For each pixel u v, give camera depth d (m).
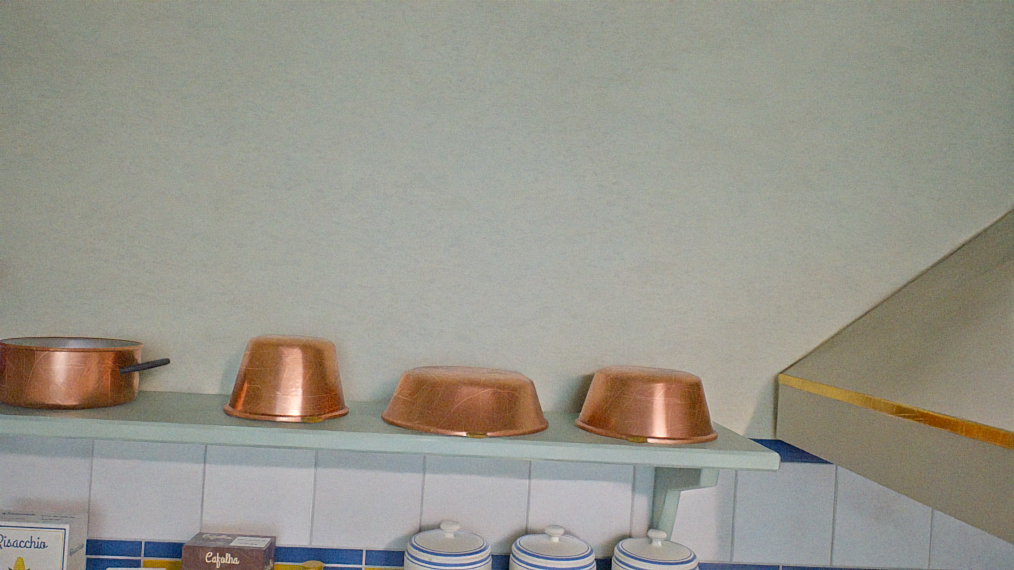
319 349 0.921
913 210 1.140
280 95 1.073
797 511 1.118
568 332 1.102
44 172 1.049
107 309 1.055
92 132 1.054
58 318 1.050
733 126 1.120
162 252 1.060
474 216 1.092
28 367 0.858
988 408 0.708
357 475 1.072
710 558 1.108
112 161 1.056
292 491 1.065
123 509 1.048
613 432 0.913
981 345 0.824
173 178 1.062
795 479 1.118
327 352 0.930
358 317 1.080
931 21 1.143
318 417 0.889
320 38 1.077
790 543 1.117
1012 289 0.901
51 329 1.049
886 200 1.137
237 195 1.068
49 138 1.050
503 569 1.086
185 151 1.063
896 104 1.139
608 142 1.107
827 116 1.131
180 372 1.062
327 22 1.078
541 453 0.858
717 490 1.109
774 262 1.124
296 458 1.066
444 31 1.090
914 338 0.942
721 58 1.120
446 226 1.089
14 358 0.862
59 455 1.042
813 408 0.998
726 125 1.120
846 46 1.133
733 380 1.119
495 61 1.095
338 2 1.079
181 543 1.054
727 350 1.119
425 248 1.087
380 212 1.083
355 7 1.081
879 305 1.117
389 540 1.075
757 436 1.122
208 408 0.938
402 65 1.085
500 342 1.094
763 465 0.877
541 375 1.099
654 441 0.894
